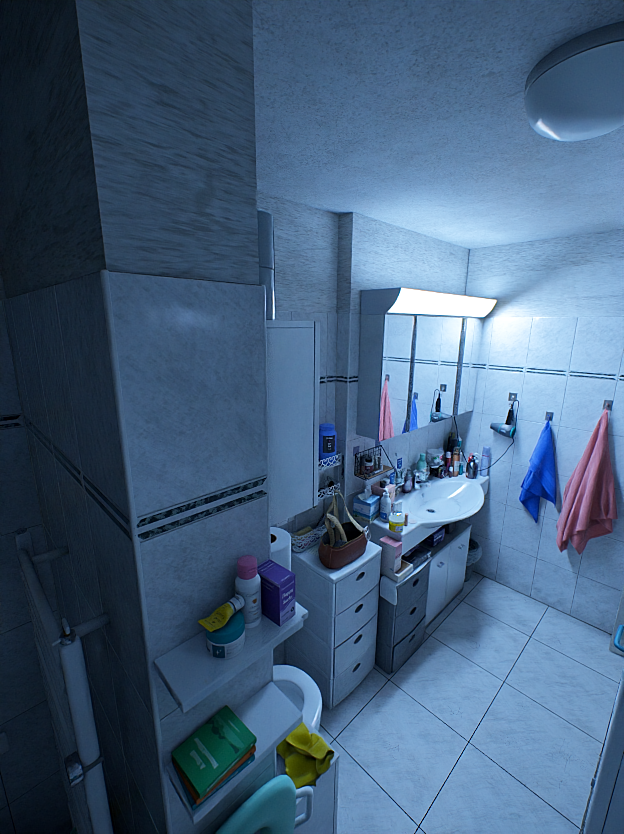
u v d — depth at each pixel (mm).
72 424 696
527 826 1527
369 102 944
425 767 1728
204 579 637
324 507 2238
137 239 480
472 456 2800
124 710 783
